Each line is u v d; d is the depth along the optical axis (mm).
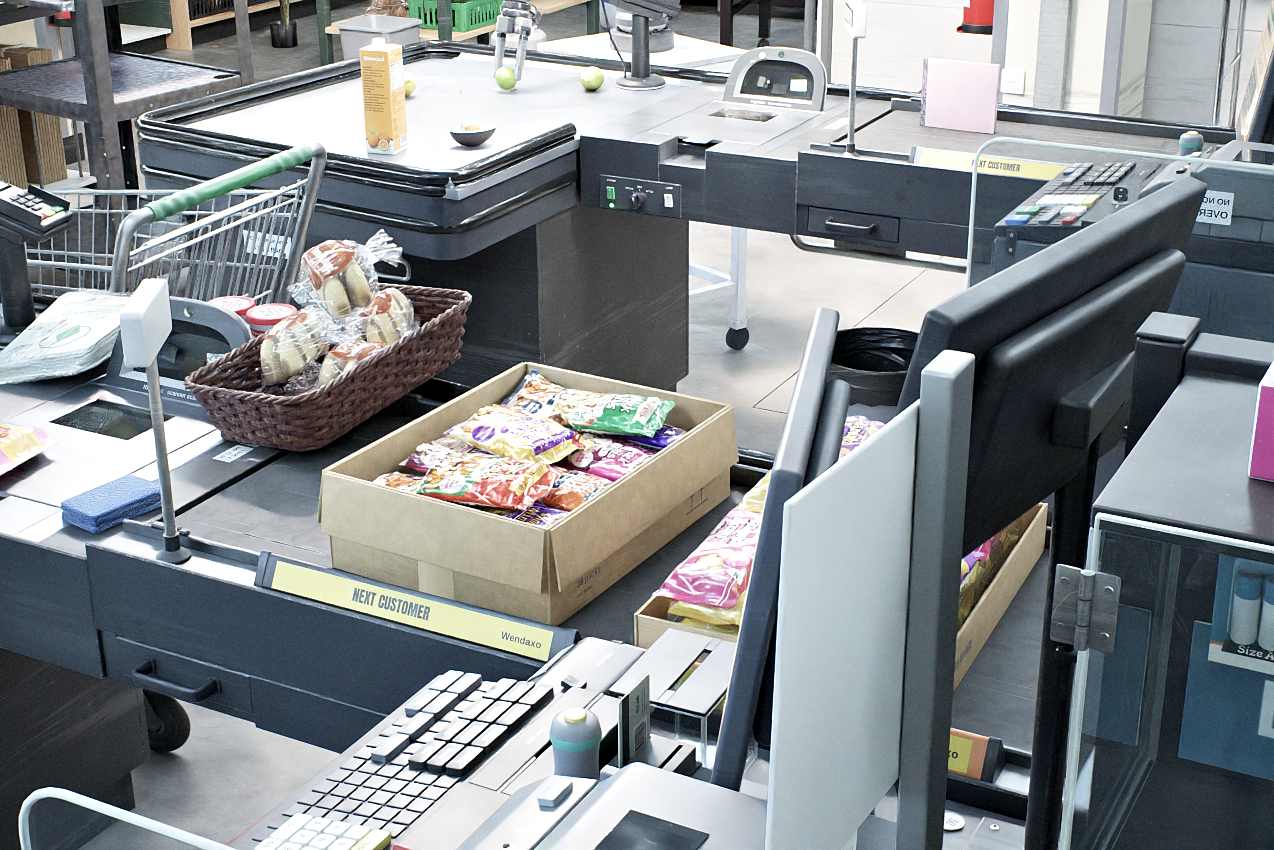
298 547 2140
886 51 7327
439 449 2135
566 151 3980
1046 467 1322
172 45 9456
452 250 3702
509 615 1882
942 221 3678
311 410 2321
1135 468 989
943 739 1138
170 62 5732
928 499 1058
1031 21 6467
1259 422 961
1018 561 2001
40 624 2197
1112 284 1288
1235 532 916
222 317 2561
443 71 4700
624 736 1522
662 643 1690
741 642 1296
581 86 4519
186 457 2389
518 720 1567
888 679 1085
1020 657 1890
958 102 4001
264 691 2049
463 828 1413
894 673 1094
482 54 4842
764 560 1268
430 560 1986
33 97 5293
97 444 2432
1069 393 1281
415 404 2501
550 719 1558
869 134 3992
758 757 1721
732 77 4302
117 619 2126
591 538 1967
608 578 2035
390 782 1499
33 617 2199
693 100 4320
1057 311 1236
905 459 1041
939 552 1067
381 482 2080
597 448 2137
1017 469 1270
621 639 1932
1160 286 1339
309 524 2198
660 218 4500
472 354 4181
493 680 1878
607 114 4235
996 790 1634
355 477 2093
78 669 2192
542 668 1729
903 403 1151
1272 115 3037
